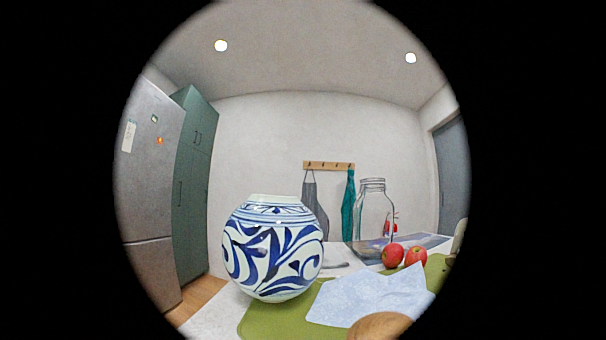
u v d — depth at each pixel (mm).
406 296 137
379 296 179
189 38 698
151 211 671
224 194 1638
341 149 1591
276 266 158
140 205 563
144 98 487
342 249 495
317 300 198
